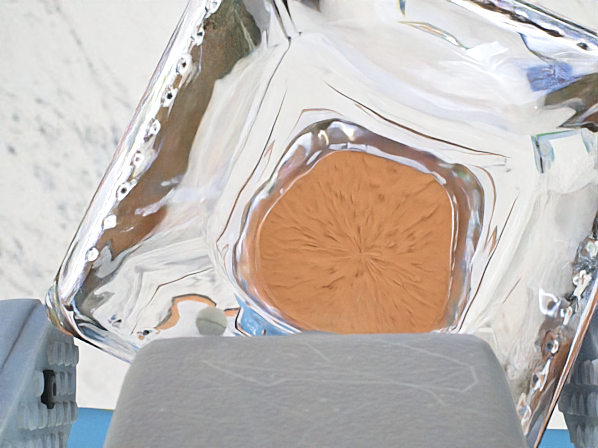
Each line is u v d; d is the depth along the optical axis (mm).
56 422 151
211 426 72
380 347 82
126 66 270
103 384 246
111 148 263
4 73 263
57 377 150
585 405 145
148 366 80
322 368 79
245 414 73
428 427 71
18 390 134
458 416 72
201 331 87
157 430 72
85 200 258
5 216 253
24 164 257
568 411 155
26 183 256
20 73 263
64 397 158
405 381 77
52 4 270
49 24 269
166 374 79
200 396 75
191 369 79
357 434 71
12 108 260
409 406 74
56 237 254
